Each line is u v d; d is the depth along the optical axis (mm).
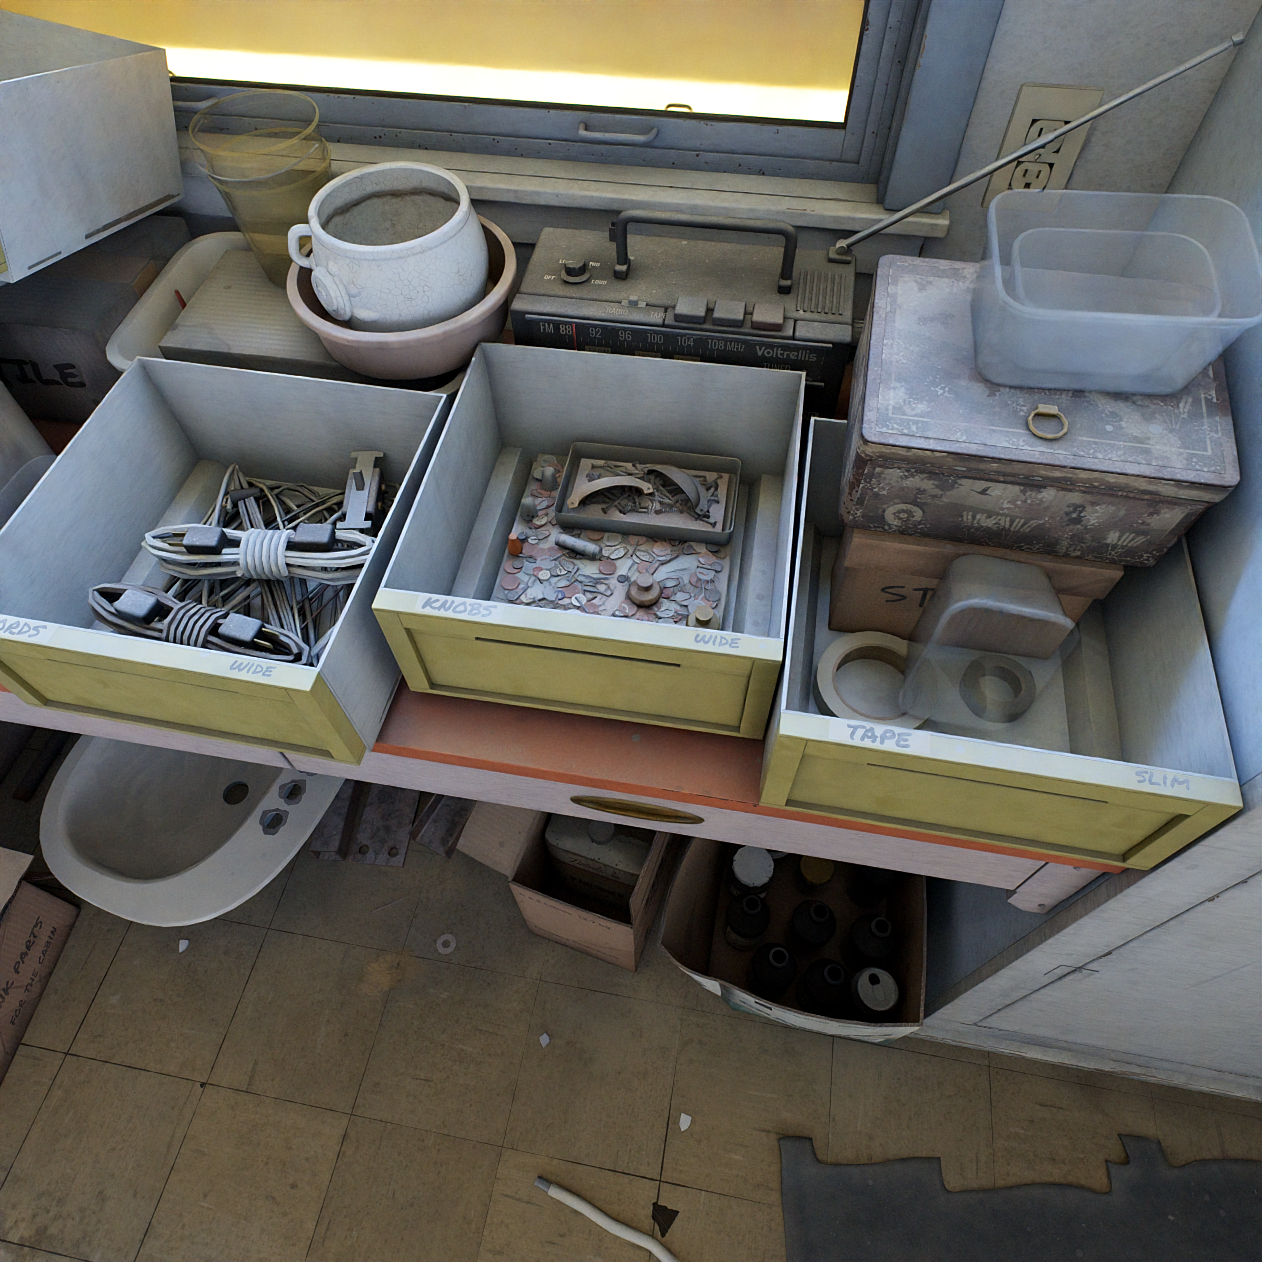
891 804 685
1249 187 688
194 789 1512
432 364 845
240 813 1493
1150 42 746
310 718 679
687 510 887
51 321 918
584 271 860
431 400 820
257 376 840
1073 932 835
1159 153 817
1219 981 877
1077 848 687
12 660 720
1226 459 607
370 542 807
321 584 853
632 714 762
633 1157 1214
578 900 1408
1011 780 601
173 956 1379
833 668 796
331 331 807
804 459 794
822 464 829
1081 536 680
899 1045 1286
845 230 909
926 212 887
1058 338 664
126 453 856
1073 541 687
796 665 804
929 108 806
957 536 711
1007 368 653
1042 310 678
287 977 1358
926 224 887
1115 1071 1251
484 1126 1239
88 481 813
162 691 711
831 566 892
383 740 795
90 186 816
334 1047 1301
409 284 789
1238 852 630
